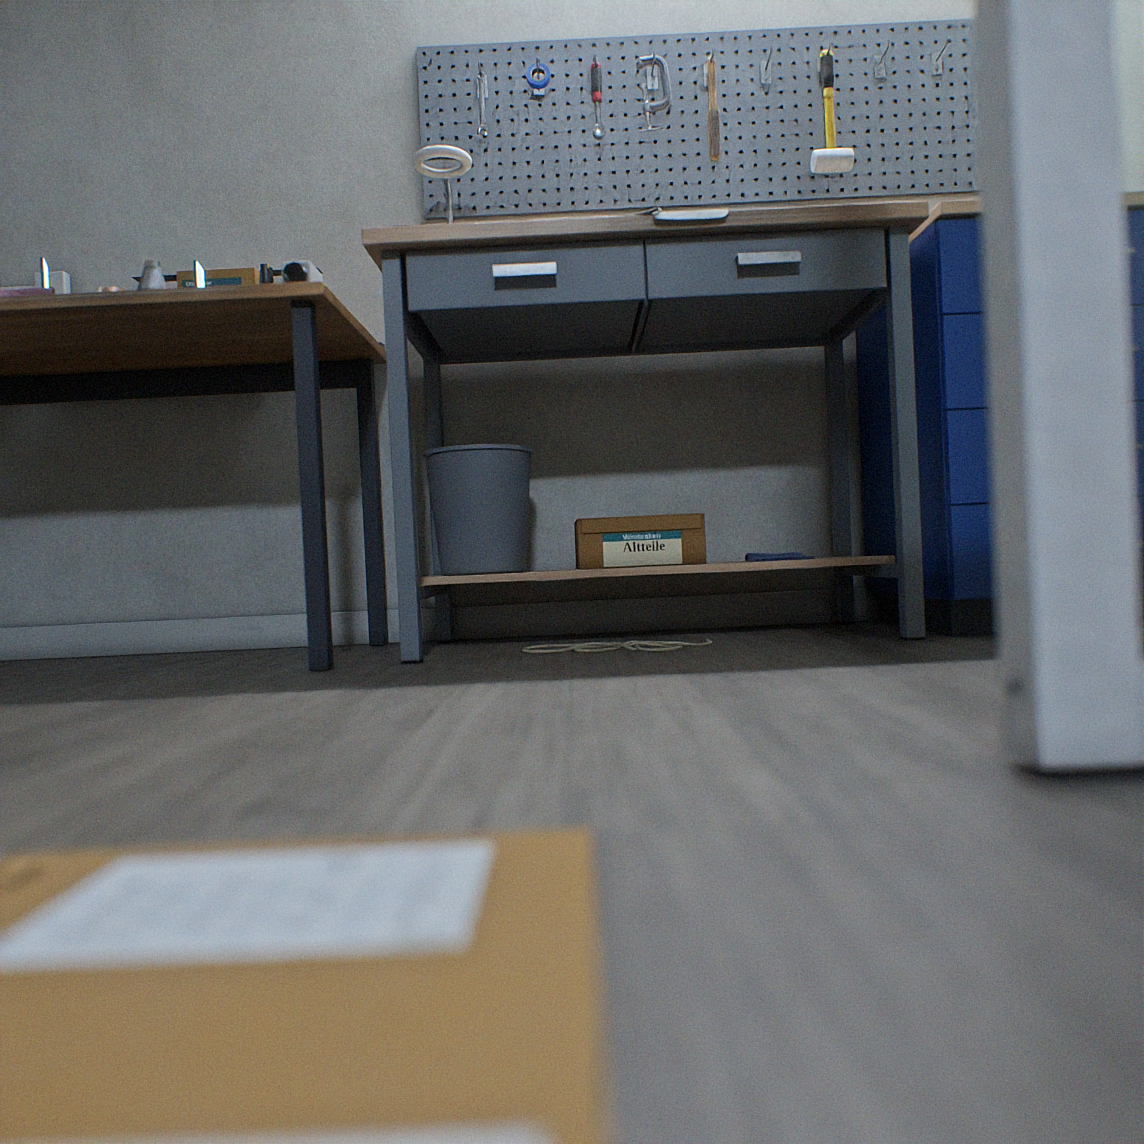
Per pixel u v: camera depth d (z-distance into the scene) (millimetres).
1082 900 491
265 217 2403
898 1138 302
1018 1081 330
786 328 2168
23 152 2405
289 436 2410
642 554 2079
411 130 2398
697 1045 364
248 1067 357
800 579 2406
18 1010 414
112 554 2417
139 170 2404
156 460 2413
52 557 2418
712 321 2070
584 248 1842
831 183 2375
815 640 1950
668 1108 324
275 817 735
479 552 2064
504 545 2080
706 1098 329
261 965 449
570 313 1947
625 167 2378
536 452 2406
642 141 2394
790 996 401
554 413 2405
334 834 680
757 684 1345
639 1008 396
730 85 2374
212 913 520
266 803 782
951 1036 362
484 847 618
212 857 626
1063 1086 326
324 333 2050
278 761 954
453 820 703
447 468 2060
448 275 1845
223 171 2403
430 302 1846
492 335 2103
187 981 435
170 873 594
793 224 1810
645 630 2396
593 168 2379
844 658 1611
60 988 434
